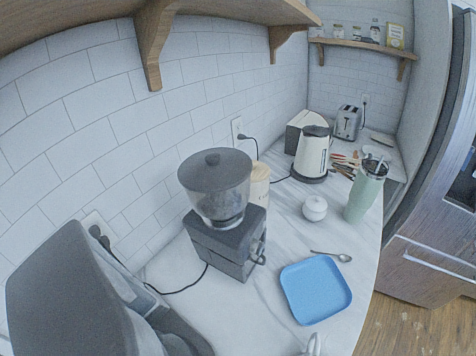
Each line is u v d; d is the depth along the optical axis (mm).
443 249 493
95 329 100
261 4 317
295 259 493
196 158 338
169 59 371
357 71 983
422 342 515
